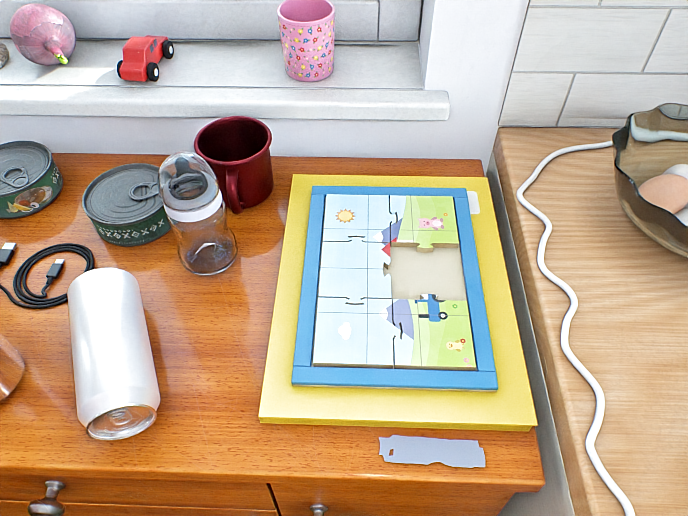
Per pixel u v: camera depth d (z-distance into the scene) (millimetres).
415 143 727
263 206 662
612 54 613
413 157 745
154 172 647
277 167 709
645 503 399
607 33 595
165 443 473
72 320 492
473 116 690
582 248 560
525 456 462
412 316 525
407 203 626
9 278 594
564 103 666
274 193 677
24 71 696
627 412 445
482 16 591
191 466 460
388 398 483
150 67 659
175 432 479
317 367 494
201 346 535
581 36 598
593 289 526
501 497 527
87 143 748
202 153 632
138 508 607
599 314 507
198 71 692
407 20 709
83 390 442
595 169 639
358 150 740
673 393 455
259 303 568
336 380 485
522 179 629
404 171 701
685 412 444
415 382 483
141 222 597
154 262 606
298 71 662
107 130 729
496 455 463
